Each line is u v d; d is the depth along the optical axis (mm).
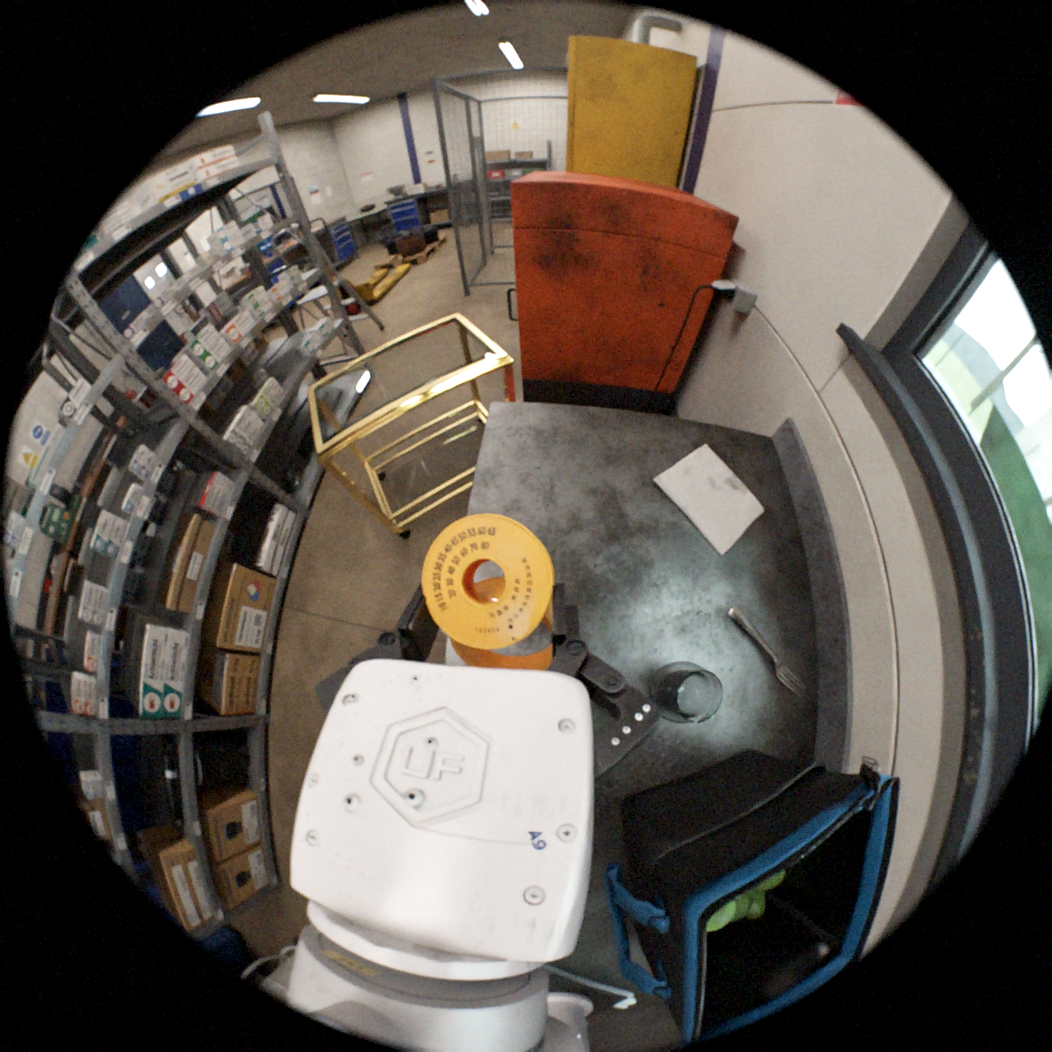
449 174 1258
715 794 234
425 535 1424
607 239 555
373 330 2243
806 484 431
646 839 195
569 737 81
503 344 2015
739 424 697
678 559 433
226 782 647
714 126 307
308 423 1633
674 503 470
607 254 597
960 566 120
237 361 1234
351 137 1806
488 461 504
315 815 50
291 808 828
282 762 935
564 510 466
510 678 101
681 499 466
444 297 2427
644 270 623
